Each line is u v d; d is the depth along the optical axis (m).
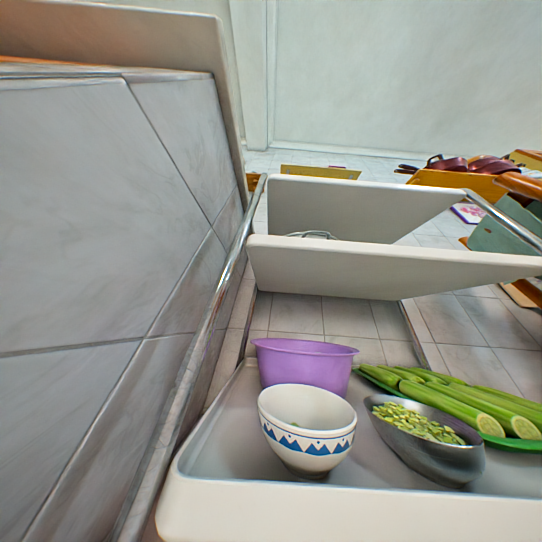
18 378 0.083
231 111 0.265
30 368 0.087
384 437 0.148
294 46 1.116
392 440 0.141
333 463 0.117
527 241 0.289
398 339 0.514
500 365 0.483
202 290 0.286
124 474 0.165
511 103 1.309
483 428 0.175
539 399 0.434
